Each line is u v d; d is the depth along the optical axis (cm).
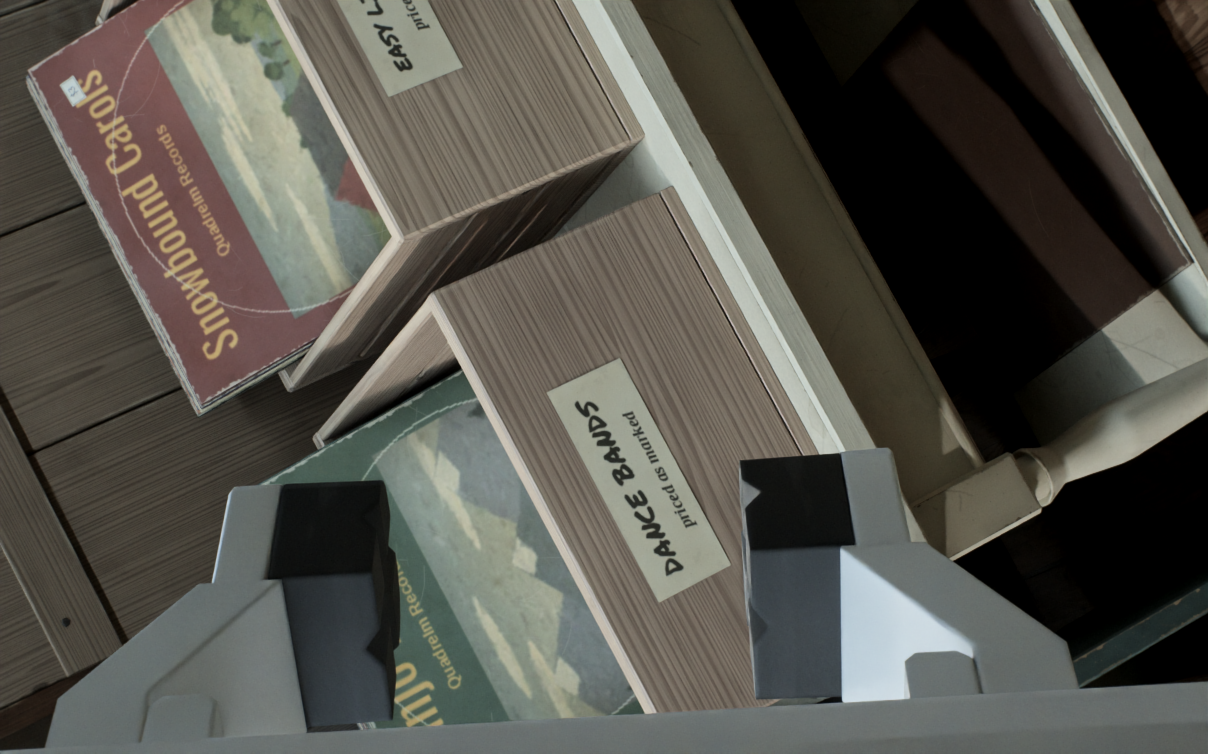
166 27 199.1
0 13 208.1
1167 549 229.8
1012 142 203.1
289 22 168.3
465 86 171.2
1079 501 238.8
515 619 192.3
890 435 177.2
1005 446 245.9
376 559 22.7
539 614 191.9
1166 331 196.7
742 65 181.8
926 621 21.2
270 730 22.7
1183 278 192.2
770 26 251.0
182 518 201.1
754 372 172.2
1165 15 200.0
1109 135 192.1
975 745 18.5
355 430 195.1
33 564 195.8
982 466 178.5
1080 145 195.7
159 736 20.3
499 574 192.6
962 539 176.1
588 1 173.8
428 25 171.5
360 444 195.0
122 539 199.1
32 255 203.3
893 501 22.7
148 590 198.6
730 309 173.0
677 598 165.8
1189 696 18.9
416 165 168.4
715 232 171.9
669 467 168.2
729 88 180.9
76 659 194.9
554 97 173.2
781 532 22.4
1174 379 186.9
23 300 202.0
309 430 206.6
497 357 166.4
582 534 164.8
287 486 23.6
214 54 198.2
